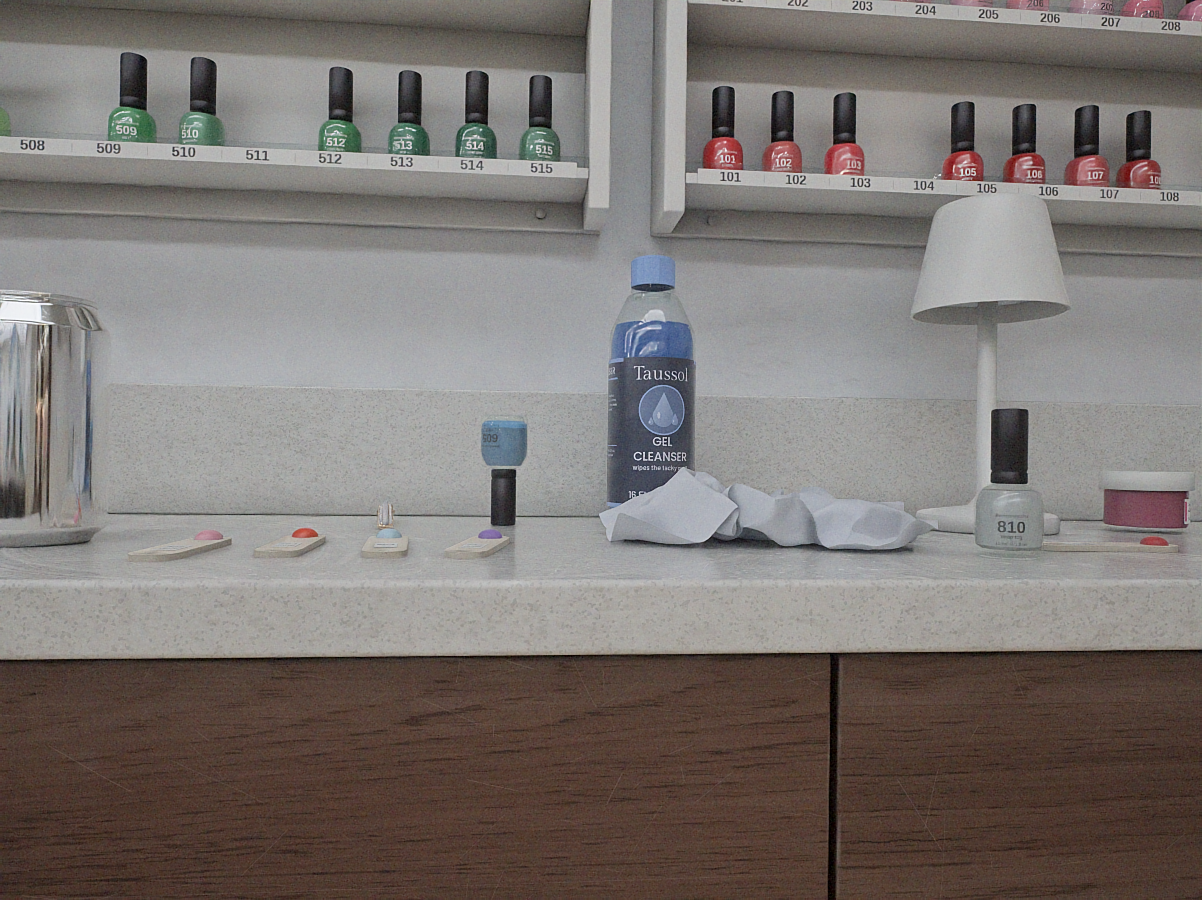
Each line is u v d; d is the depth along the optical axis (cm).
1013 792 34.9
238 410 63.6
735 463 67.2
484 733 32.9
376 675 32.5
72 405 41.8
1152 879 35.4
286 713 32.2
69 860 31.4
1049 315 60.4
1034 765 35.0
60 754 31.4
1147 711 35.4
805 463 67.7
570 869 33.1
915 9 63.0
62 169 60.3
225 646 31.3
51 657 30.8
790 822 34.0
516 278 67.4
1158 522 57.2
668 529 45.5
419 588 32.0
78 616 30.8
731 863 33.7
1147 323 72.5
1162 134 71.3
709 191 63.3
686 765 33.6
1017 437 42.0
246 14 64.0
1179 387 72.7
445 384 66.9
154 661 31.8
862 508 46.5
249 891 32.0
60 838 31.4
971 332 71.0
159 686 31.7
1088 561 41.1
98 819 31.5
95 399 43.0
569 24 64.8
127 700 31.6
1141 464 70.4
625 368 56.9
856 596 33.6
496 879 32.9
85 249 64.4
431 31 65.6
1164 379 72.6
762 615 33.2
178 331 65.0
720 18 63.6
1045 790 35.0
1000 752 34.8
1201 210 66.3
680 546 45.4
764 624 33.2
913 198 64.3
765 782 33.9
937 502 68.7
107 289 64.5
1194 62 69.6
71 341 41.7
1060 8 70.5
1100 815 35.2
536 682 33.1
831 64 68.6
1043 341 71.6
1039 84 70.3
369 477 64.5
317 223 65.6
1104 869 35.2
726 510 44.1
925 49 68.0
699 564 37.9
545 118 62.6
